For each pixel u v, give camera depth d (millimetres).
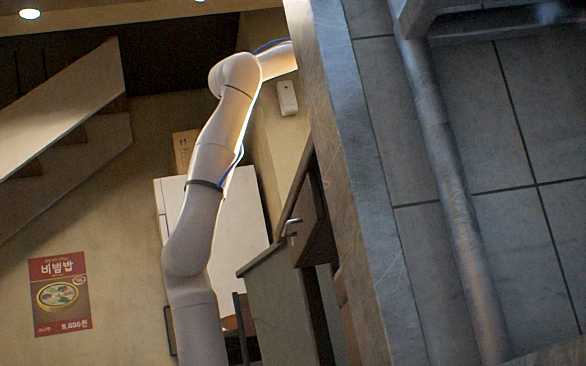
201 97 6062
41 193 5639
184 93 6056
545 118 943
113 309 5492
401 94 930
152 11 4469
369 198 882
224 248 5058
